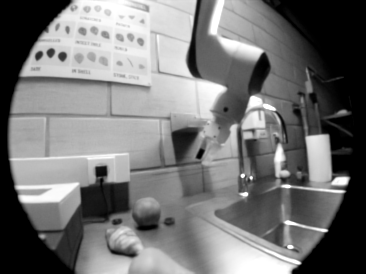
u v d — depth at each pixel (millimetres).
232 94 358
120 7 603
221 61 285
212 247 298
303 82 1471
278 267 209
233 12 1011
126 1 618
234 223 518
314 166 675
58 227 215
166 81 685
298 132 1264
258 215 583
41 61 447
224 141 383
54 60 470
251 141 924
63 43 486
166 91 679
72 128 492
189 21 794
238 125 636
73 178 436
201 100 769
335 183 564
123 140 570
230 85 309
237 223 525
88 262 250
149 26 662
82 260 254
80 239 316
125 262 260
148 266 180
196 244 314
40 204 208
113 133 556
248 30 1066
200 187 712
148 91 638
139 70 620
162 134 650
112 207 528
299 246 449
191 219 441
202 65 309
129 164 572
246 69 268
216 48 286
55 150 460
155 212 398
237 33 990
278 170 849
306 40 1828
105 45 562
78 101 509
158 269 180
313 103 1551
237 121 371
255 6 1199
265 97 1054
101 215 491
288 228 588
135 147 589
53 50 468
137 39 629
